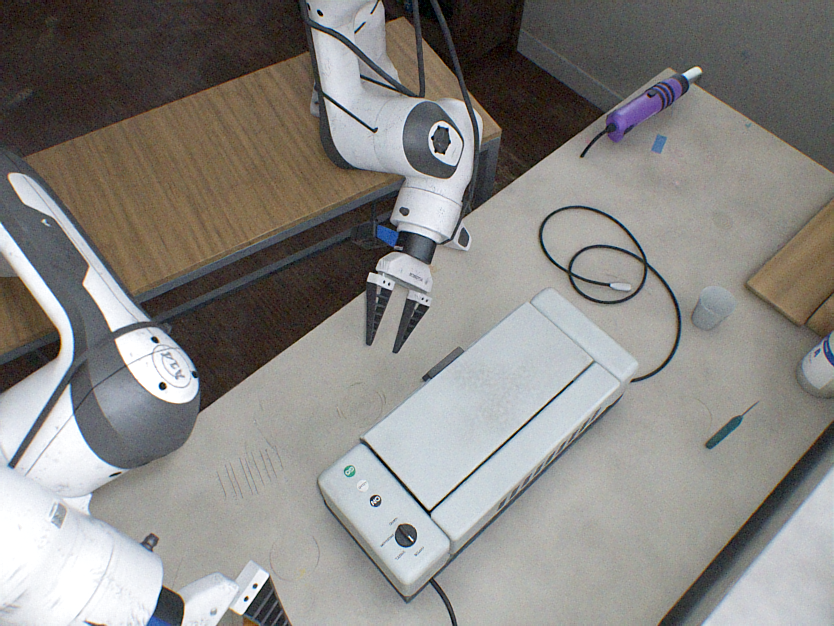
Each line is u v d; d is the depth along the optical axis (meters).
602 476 0.974
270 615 0.588
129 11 2.618
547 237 1.180
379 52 1.185
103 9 2.623
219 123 1.306
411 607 0.888
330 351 1.070
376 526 0.806
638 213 1.207
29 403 0.465
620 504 0.955
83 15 2.606
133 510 0.947
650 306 1.113
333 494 0.826
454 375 0.903
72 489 0.485
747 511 0.951
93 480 0.483
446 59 2.328
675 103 1.342
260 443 0.995
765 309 1.112
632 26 2.085
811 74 1.755
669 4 1.946
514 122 2.343
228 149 1.273
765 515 1.002
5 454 0.468
